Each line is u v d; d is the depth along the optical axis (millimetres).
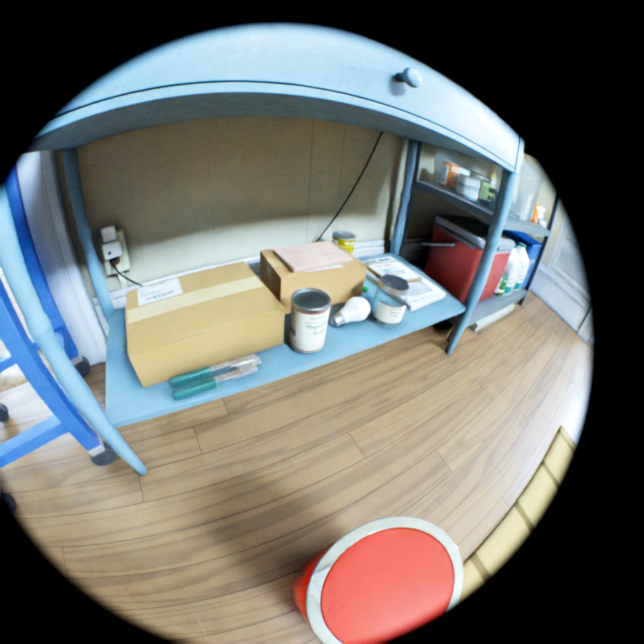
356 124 558
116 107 157
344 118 441
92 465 547
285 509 518
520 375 785
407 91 237
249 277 620
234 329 511
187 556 423
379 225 961
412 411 702
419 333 951
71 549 368
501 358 855
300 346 567
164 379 507
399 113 261
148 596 336
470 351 883
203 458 602
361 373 807
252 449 626
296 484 563
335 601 203
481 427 642
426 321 675
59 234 505
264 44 160
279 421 686
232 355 550
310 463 601
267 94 216
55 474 502
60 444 570
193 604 342
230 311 525
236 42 151
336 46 176
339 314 632
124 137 462
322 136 659
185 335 473
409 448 619
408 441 634
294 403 728
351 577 224
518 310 1134
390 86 228
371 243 989
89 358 779
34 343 576
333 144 687
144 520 470
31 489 446
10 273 197
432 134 354
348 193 824
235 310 527
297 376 797
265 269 707
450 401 721
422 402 723
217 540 459
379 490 543
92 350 769
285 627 316
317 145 675
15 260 196
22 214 392
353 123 541
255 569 415
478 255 749
